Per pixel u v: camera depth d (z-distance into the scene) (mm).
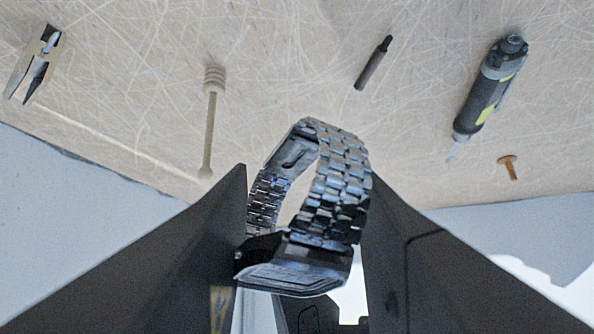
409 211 70
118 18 233
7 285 342
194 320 59
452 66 293
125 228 498
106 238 464
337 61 282
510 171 477
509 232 691
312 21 241
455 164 506
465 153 469
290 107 345
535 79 315
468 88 325
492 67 264
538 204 686
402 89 323
